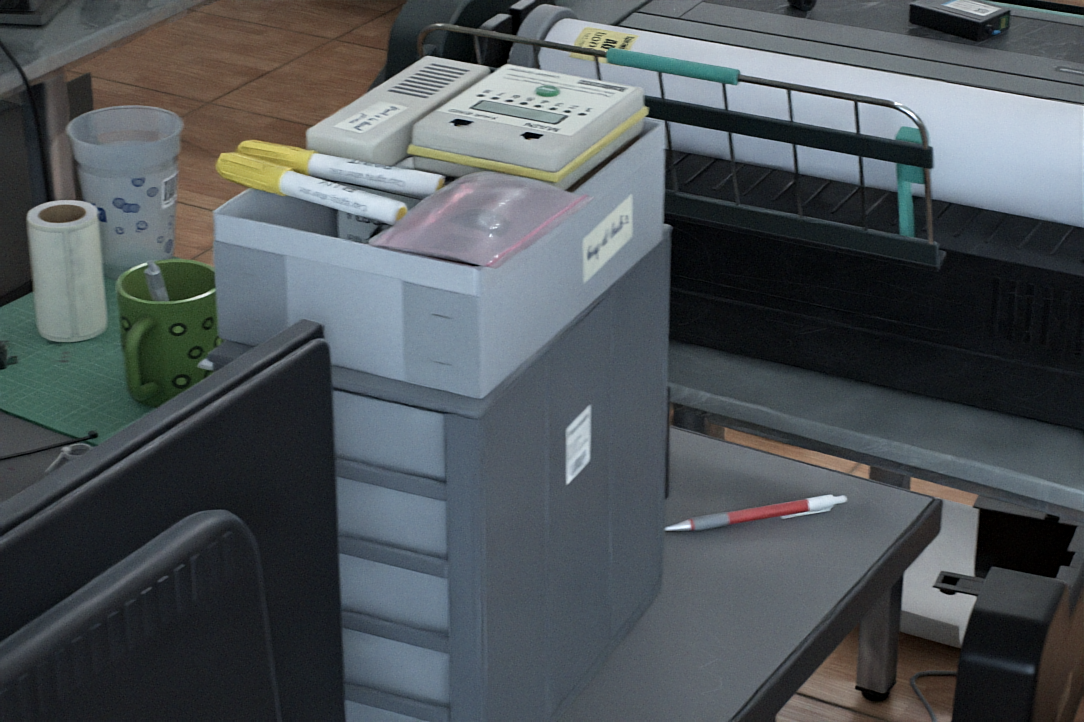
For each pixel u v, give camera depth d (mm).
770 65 2317
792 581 1850
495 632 1565
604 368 1651
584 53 2242
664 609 1817
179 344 2049
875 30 2562
